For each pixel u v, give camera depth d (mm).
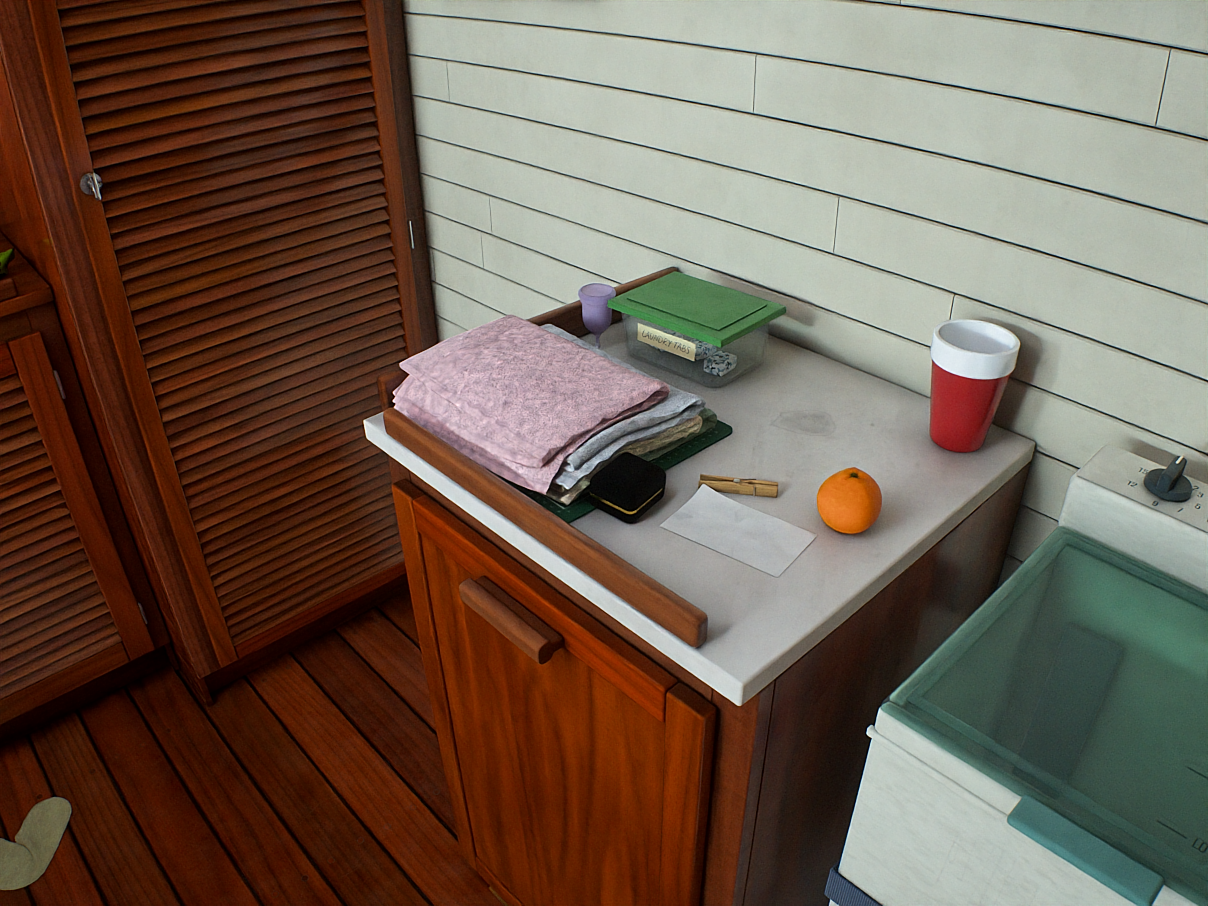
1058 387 890
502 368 939
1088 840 523
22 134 1162
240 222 1419
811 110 985
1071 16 741
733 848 794
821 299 1077
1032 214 843
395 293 1673
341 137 1479
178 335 1418
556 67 1261
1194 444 802
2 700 1557
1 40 1088
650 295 1075
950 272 935
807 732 783
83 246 1274
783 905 956
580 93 1245
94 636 1654
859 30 902
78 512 1542
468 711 1106
